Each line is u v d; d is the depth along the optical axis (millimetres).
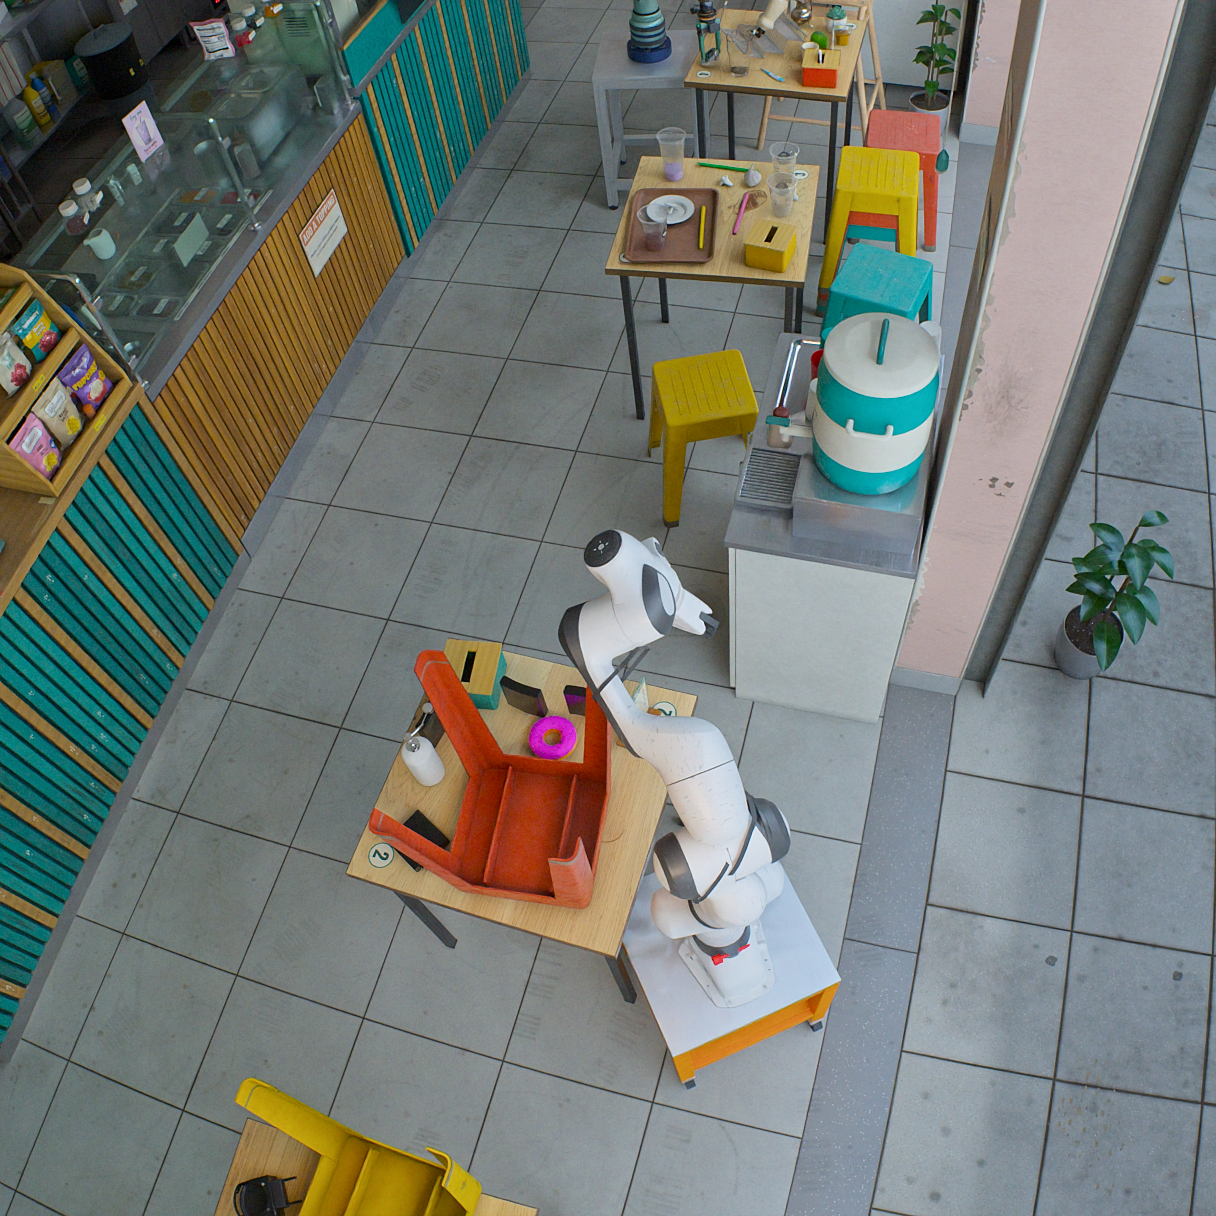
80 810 2845
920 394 2028
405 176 4065
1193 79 1405
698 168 3356
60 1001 2743
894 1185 2317
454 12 4134
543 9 5529
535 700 2220
